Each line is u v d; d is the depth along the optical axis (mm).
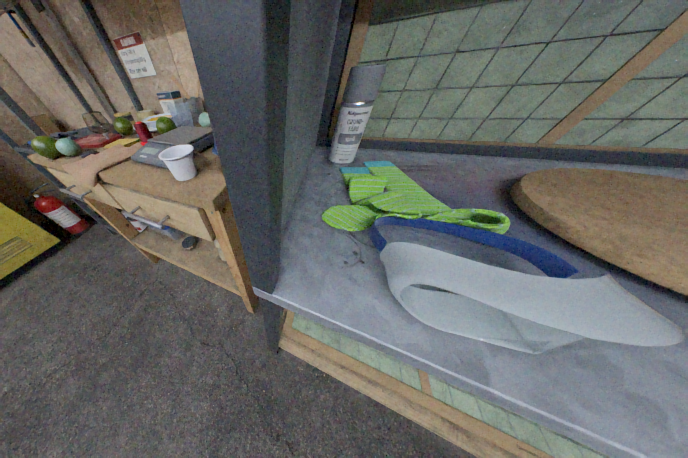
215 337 856
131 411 692
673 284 153
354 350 551
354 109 324
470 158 382
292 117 165
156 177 382
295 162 240
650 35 239
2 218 1115
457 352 147
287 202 254
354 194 315
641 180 239
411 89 371
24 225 1207
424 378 487
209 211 357
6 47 1138
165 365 792
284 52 62
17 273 1258
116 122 660
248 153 75
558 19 258
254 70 52
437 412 440
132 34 714
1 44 1139
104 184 486
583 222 197
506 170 335
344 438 593
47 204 1321
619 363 133
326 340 577
